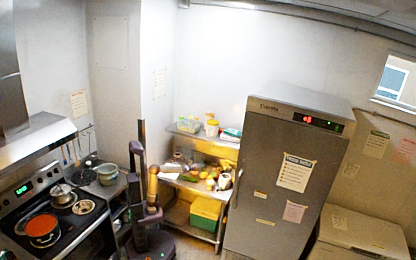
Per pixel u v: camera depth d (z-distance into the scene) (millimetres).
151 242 2631
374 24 1724
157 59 2160
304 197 1897
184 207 3200
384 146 2192
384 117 2051
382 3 894
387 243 2176
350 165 2406
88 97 2299
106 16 1823
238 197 2111
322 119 1561
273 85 2045
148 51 1998
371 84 1974
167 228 3177
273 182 1924
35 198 1918
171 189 3345
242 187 2046
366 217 2481
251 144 1826
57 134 1654
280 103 1605
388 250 2098
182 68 2487
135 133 2351
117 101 2232
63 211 1939
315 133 1625
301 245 2146
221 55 2293
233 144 2446
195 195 3310
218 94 2508
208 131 2478
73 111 2171
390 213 2499
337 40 1896
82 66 2093
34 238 1530
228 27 2136
